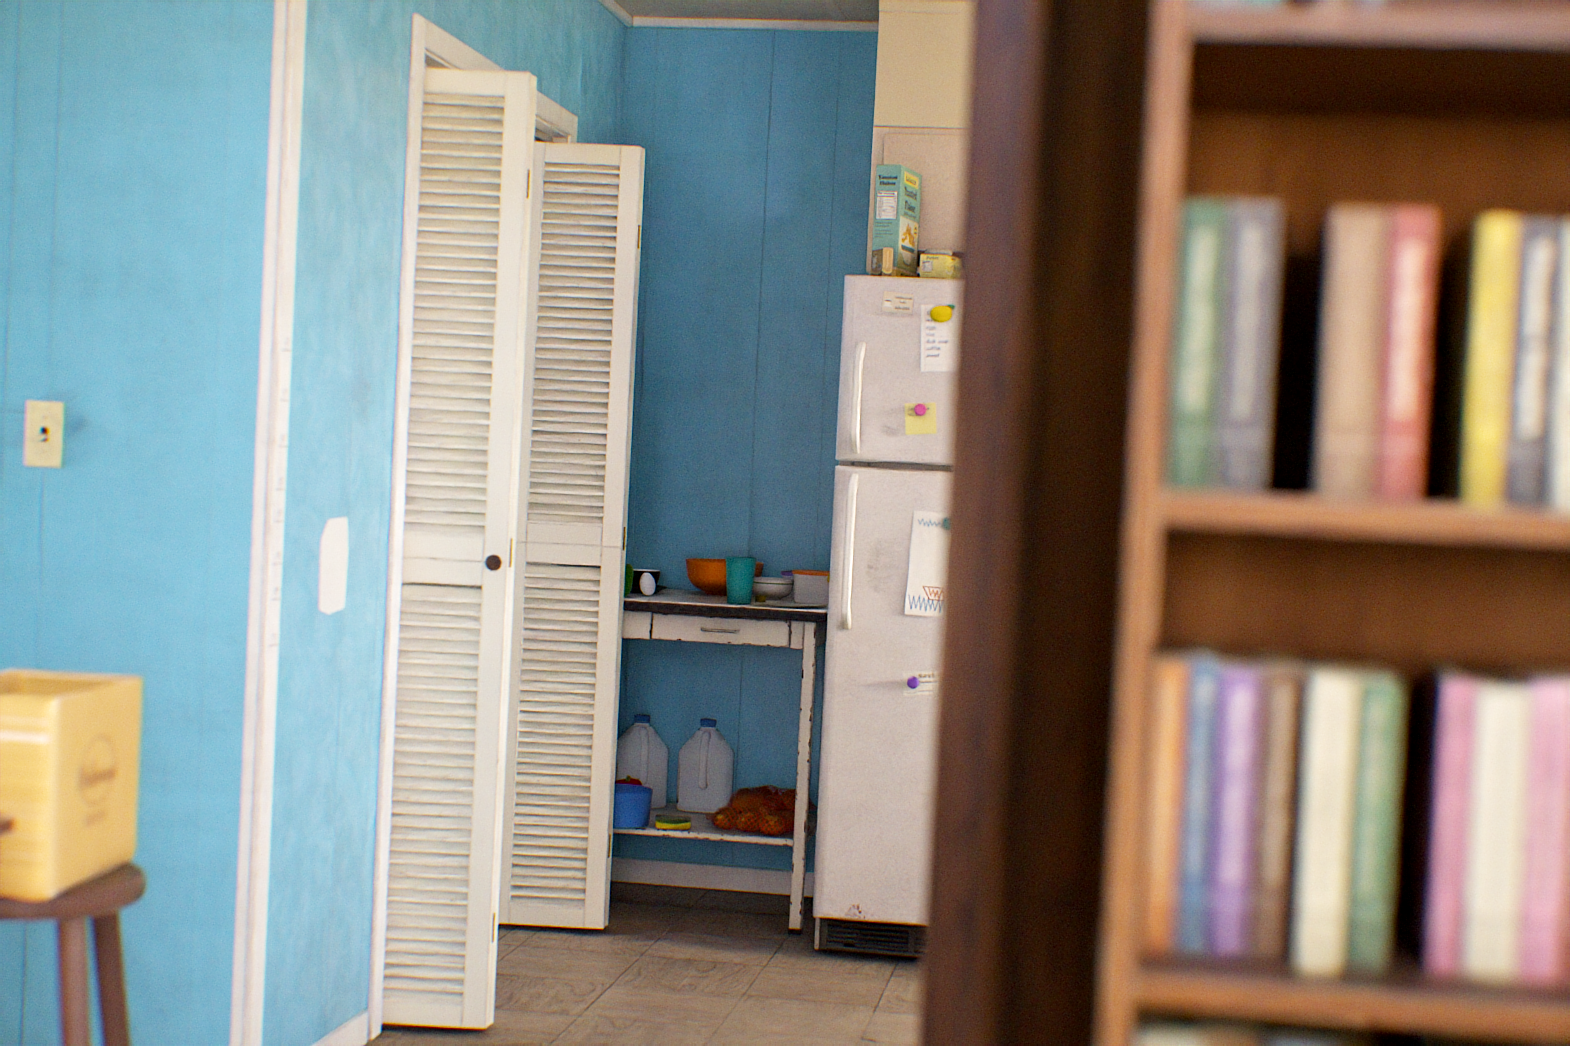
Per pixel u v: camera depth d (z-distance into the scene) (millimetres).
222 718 3900
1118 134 1579
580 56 5826
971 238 1584
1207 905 1373
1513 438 1342
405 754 4638
